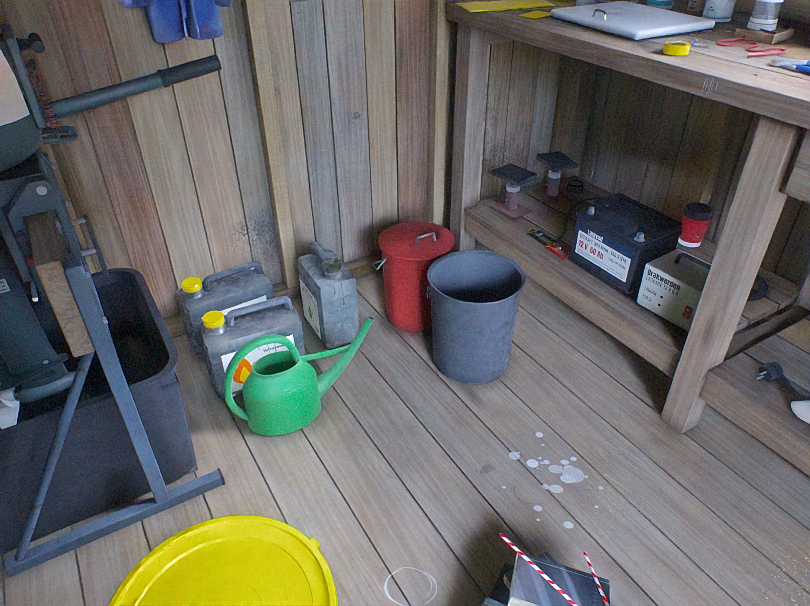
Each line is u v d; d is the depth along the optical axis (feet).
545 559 4.013
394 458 5.073
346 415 5.473
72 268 3.402
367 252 7.381
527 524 4.550
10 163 3.592
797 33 4.802
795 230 5.922
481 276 5.934
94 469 4.395
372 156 6.744
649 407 5.506
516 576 3.745
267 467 5.008
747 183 4.029
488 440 5.219
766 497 4.727
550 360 6.044
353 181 6.771
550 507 4.668
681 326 5.198
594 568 4.258
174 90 5.352
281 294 6.853
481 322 5.277
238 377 5.533
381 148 6.751
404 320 6.368
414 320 6.335
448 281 5.903
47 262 3.324
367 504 4.707
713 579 4.184
